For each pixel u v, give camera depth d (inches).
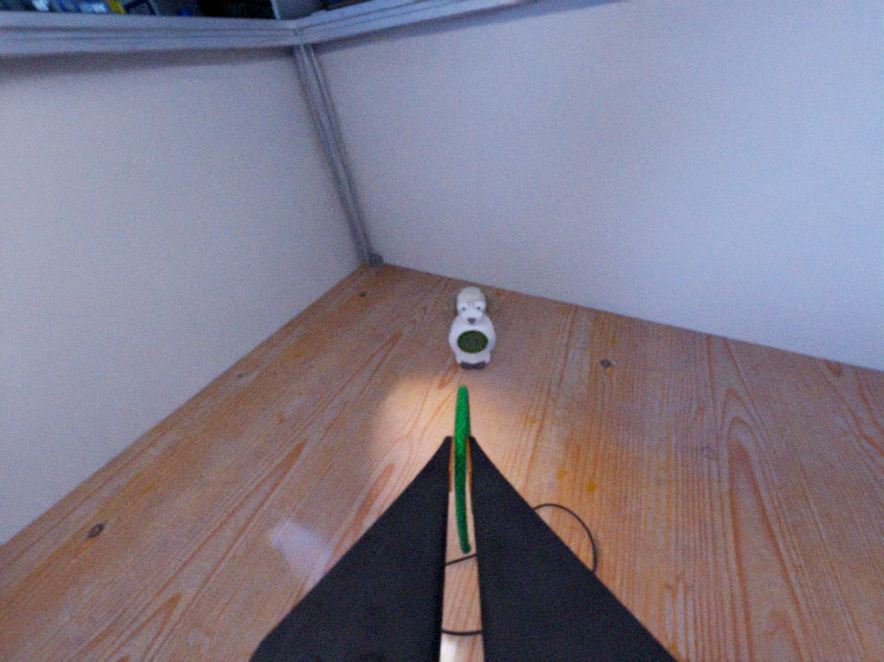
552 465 20.02
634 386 23.91
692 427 21.03
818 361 24.03
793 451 19.26
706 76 17.59
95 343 20.92
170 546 18.59
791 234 20.28
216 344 28.15
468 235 32.84
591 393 23.81
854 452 18.88
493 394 24.61
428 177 30.57
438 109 25.86
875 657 12.89
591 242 26.99
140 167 20.59
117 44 17.37
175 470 22.30
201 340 26.91
